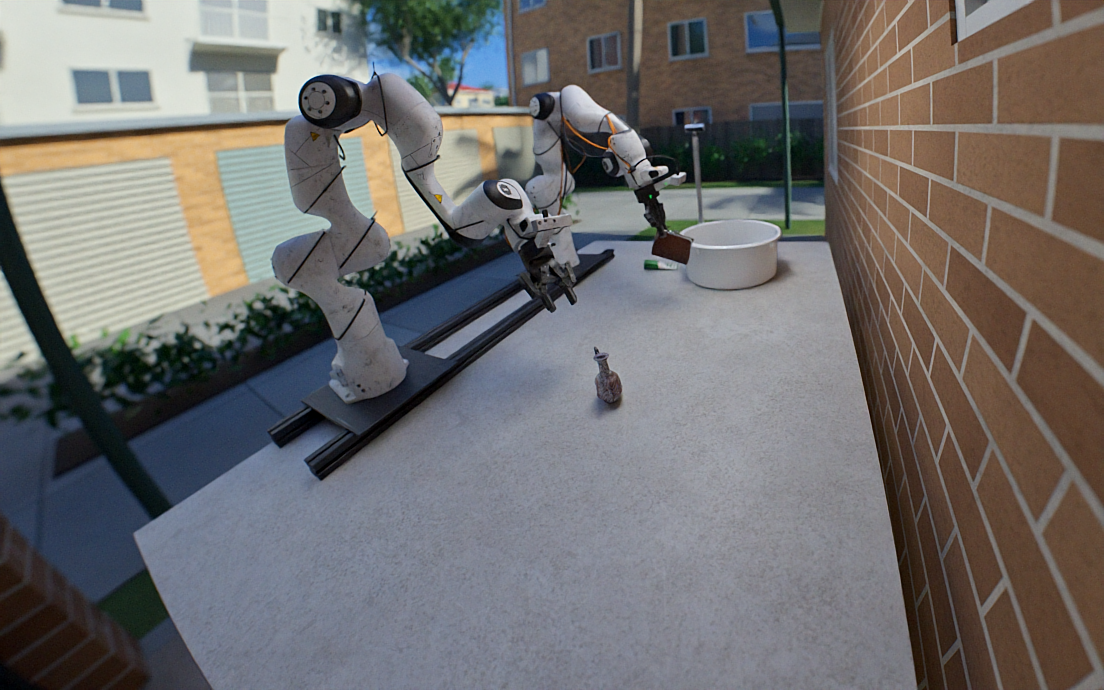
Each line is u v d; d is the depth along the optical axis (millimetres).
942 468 466
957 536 370
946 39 489
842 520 446
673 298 1256
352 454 499
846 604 327
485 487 495
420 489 466
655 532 445
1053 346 257
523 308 1115
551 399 740
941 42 511
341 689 175
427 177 675
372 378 623
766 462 571
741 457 586
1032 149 297
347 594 272
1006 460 302
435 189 696
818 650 279
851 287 1808
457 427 626
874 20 1009
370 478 462
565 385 792
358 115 546
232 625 181
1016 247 331
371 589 289
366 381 613
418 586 312
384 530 377
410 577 321
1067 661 140
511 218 789
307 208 519
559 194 1408
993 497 310
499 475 524
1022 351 306
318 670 182
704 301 1223
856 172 1631
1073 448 208
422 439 578
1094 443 188
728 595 353
